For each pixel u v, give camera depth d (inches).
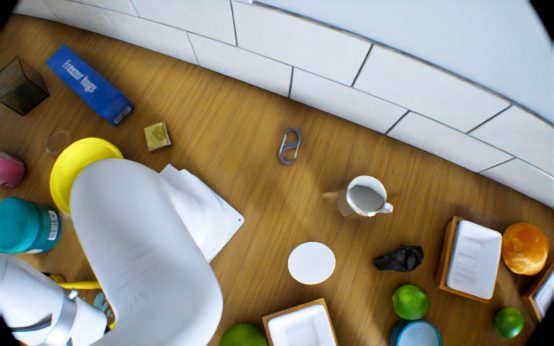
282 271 17.36
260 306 16.77
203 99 20.63
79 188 7.44
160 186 8.96
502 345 15.91
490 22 9.33
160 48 20.94
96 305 16.48
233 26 15.59
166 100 20.58
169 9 16.01
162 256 7.19
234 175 19.04
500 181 18.77
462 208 18.60
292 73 17.81
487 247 16.65
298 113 20.41
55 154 19.30
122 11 17.85
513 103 12.13
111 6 17.69
